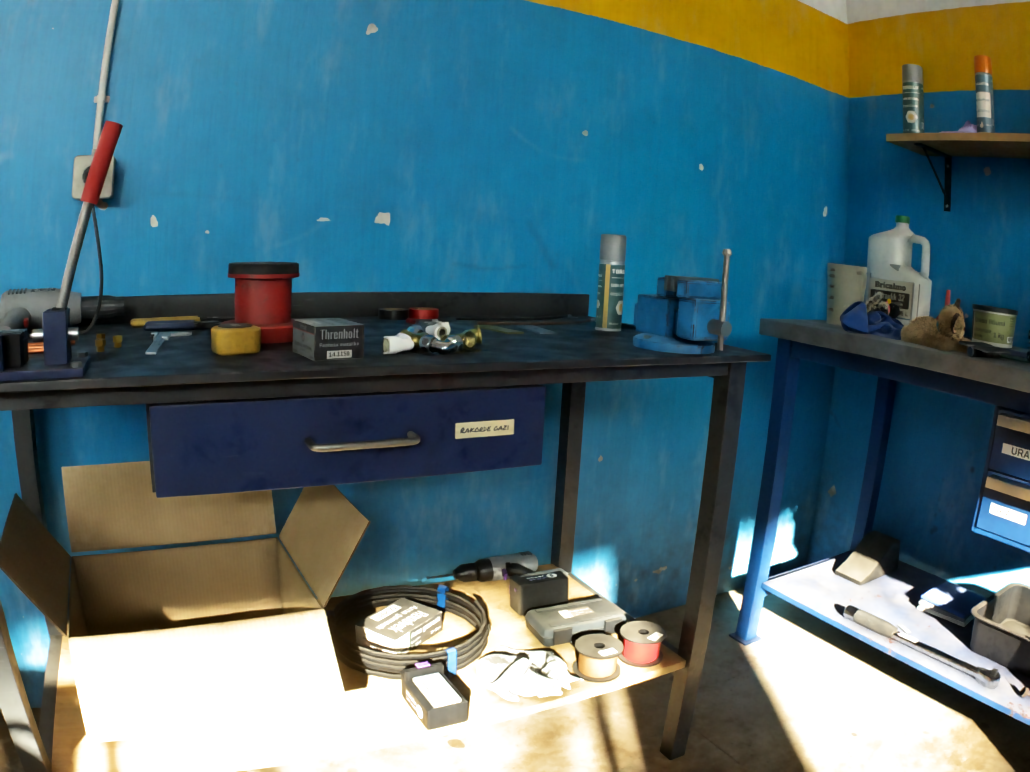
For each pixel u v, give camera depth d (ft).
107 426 4.213
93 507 3.842
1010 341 5.145
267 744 3.282
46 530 3.598
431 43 4.747
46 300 3.528
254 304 3.473
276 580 4.482
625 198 5.741
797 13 6.307
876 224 6.760
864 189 6.845
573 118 5.385
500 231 5.290
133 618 3.996
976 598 5.304
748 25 6.033
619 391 6.064
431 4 4.678
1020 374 3.733
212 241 4.343
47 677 3.486
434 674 3.862
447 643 4.523
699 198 6.096
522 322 4.773
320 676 3.397
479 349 3.576
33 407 2.405
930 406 6.320
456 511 5.557
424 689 3.704
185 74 4.013
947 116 5.800
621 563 6.448
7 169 3.566
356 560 5.238
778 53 6.264
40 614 4.125
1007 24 4.964
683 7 5.662
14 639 4.036
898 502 6.678
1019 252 5.309
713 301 3.745
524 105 5.176
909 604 5.536
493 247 5.289
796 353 5.638
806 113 6.565
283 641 3.387
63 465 4.097
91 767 2.773
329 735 3.441
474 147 5.064
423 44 4.722
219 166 4.262
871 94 6.579
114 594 3.911
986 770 3.959
